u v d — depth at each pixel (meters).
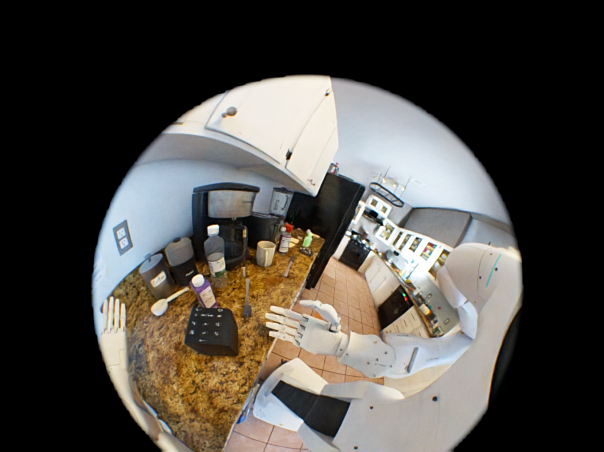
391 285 1.887
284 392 0.381
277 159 0.215
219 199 0.175
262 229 0.455
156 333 0.089
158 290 0.125
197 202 0.165
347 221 1.065
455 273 0.063
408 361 0.134
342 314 1.748
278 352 1.006
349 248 3.007
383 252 3.272
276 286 0.406
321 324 0.215
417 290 1.445
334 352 0.202
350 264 3.316
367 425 0.062
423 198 1.015
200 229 0.239
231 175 0.277
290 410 0.250
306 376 0.622
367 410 0.089
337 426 0.119
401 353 0.145
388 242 2.762
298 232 1.083
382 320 1.780
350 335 0.195
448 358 0.077
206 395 0.093
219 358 0.170
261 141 0.099
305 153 0.292
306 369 0.661
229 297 0.294
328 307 0.195
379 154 0.558
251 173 0.374
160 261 0.115
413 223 1.934
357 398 0.128
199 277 0.169
